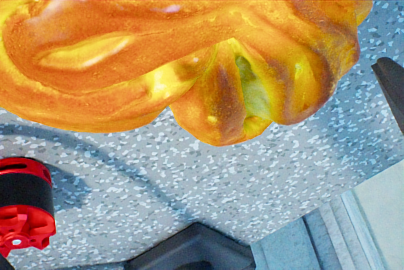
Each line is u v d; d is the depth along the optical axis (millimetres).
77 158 302
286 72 223
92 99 202
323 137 334
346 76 300
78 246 363
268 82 226
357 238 1419
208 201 357
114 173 318
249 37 206
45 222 289
